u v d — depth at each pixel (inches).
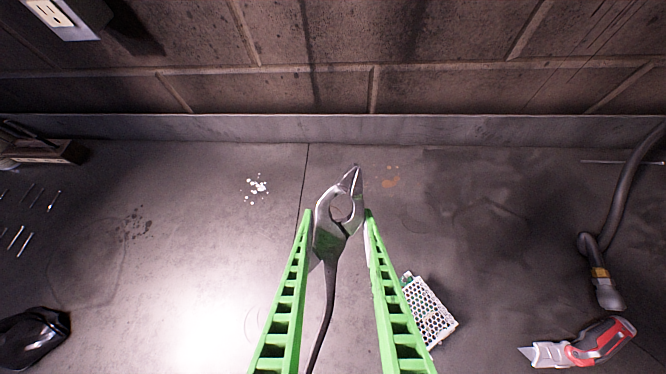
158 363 14.53
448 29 12.68
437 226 16.91
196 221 18.74
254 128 20.08
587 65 13.81
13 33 15.22
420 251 16.22
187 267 17.11
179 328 15.32
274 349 3.74
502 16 11.91
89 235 18.99
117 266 17.60
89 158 22.82
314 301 15.36
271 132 20.37
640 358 12.71
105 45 15.31
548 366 12.45
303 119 18.54
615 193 16.09
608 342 12.38
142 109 20.64
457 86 15.80
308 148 21.13
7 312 16.75
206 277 16.67
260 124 19.54
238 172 20.56
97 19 12.45
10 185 22.12
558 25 12.05
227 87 17.60
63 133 23.39
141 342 15.14
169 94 18.74
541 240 15.87
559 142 18.37
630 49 12.78
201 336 15.00
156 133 22.00
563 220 16.35
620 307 12.85
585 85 14.91
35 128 23.01
